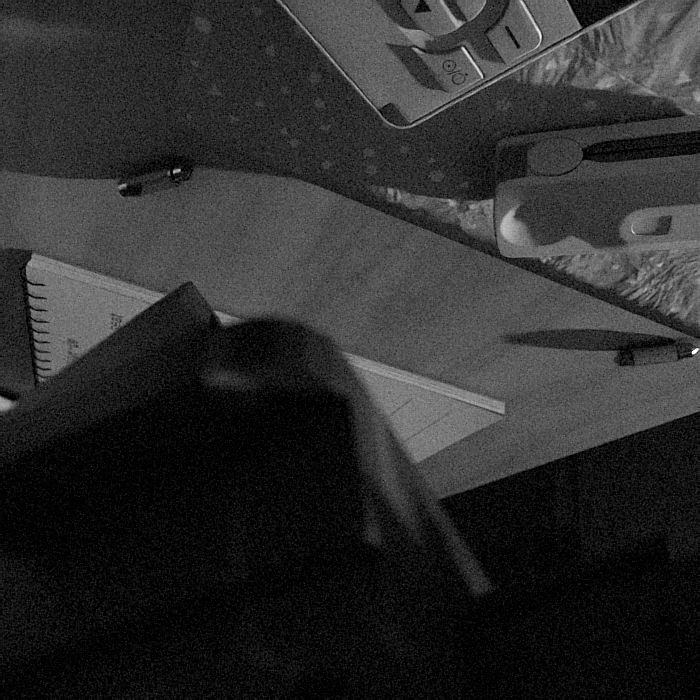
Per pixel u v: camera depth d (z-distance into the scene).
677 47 0.154
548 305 0.256
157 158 0.214
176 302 0.077
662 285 0.235
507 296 0.255
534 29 0.124
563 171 0.169
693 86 0.162
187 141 0.205
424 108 0.145
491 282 0.248
